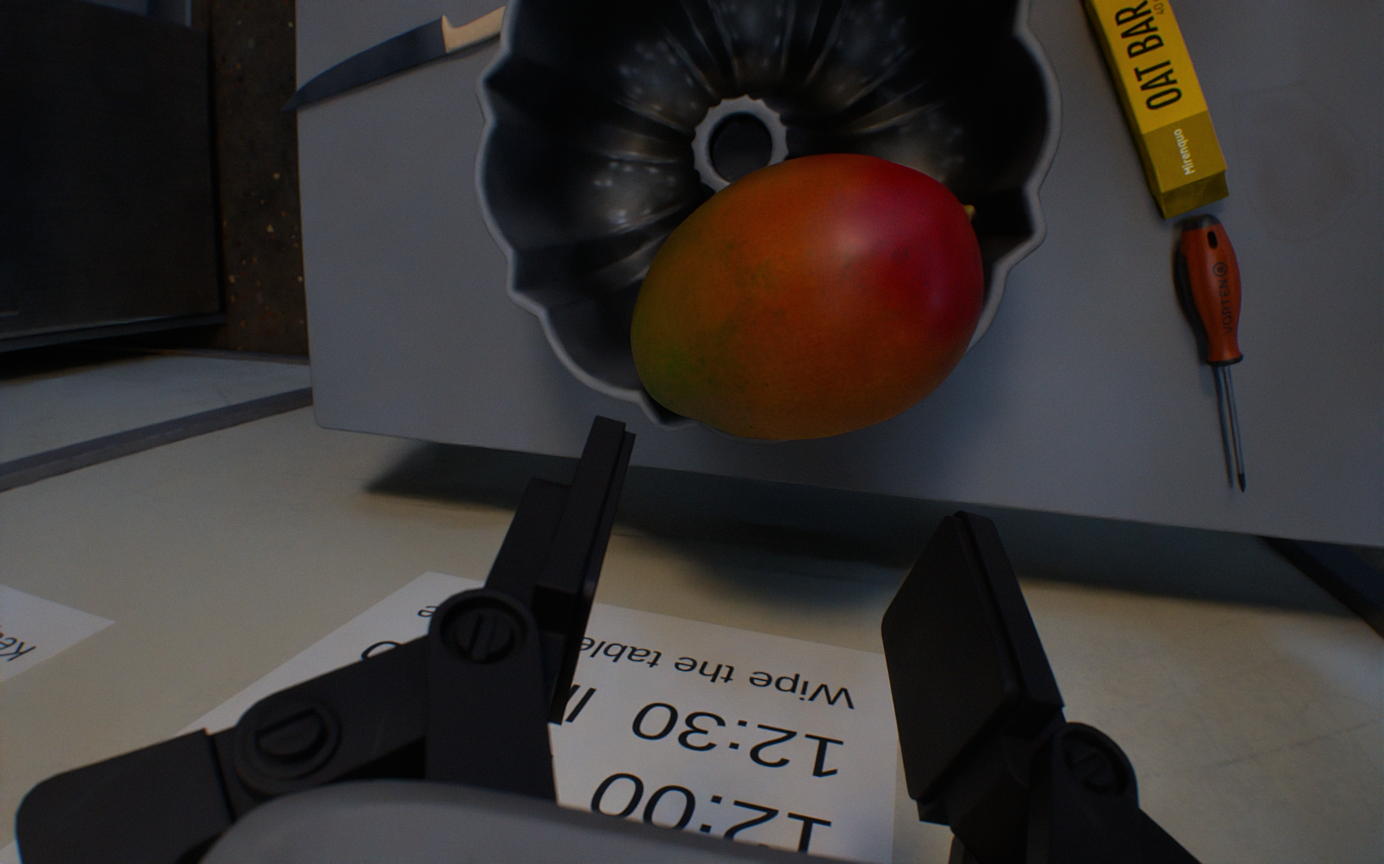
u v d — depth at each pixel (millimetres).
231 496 581
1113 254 357
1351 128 309
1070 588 474
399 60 430
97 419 817
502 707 71
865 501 638
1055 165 354
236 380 1091
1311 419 347
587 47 369
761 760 298
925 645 115
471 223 447
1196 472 370
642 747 304
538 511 103
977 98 332
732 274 253
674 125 391
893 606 131
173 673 331
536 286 364
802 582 471
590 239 402
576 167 398
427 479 650
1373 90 300
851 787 284
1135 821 78
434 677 72
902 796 279
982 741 94
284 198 1323
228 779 66
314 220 477
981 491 403
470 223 447
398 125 445
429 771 64
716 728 319
